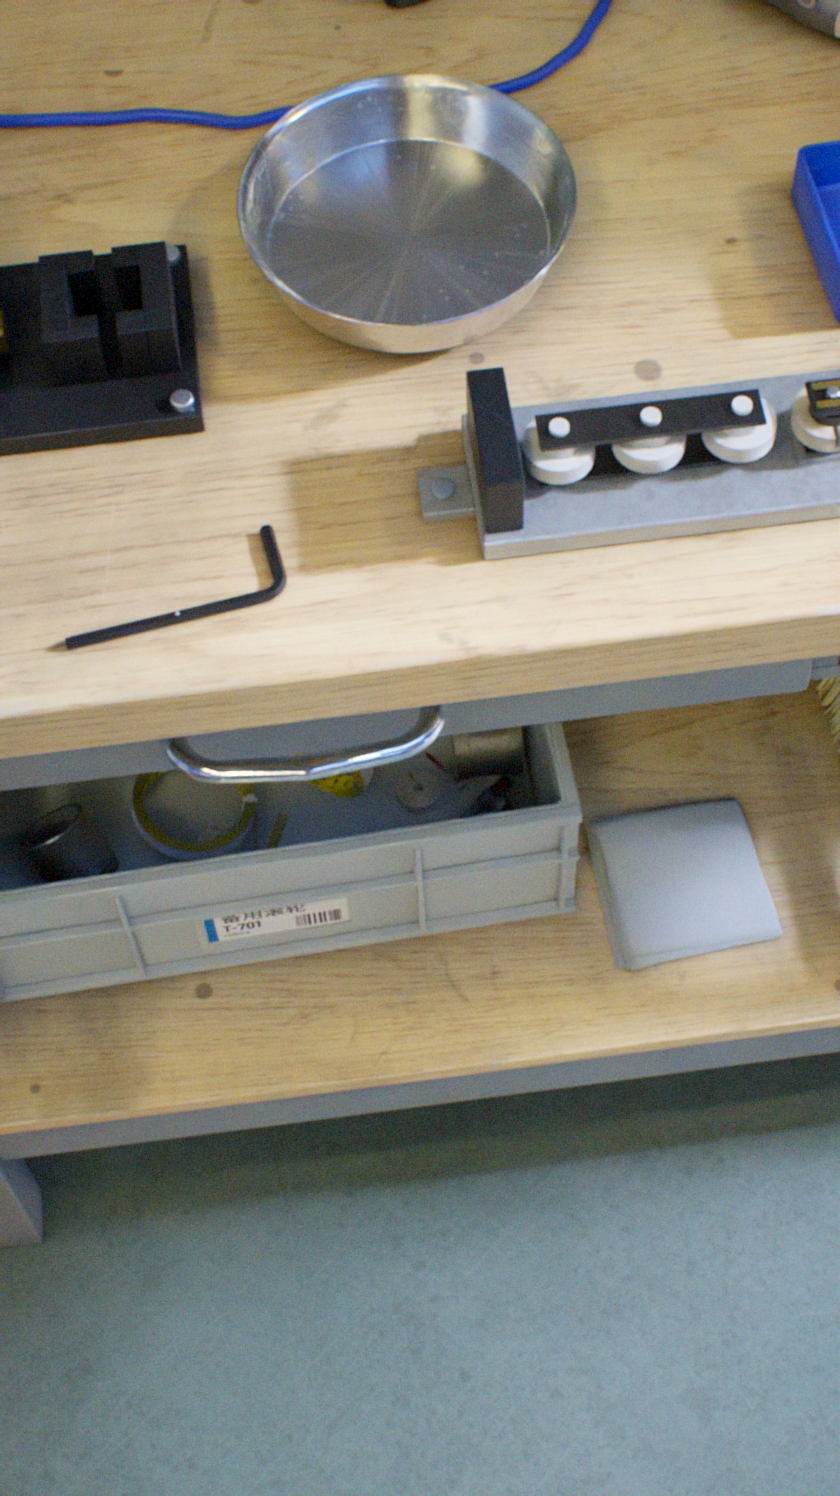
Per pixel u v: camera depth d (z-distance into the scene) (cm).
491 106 99.6
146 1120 148.1
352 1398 158.4
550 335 97.4
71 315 94.5
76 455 95.0
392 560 91.7
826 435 90.5
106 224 101.6
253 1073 144.9
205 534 92.7
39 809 153.8
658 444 90.4
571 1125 168.1
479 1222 164.6
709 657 91.7
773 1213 164.2
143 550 92.4
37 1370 160.2
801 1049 151.9
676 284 98.7
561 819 136.8
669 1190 165.3
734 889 149.4
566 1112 168.7
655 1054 149.3
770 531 91.8
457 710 103.9
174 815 153.2
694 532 91.6
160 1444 157.2
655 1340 159.8
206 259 100.3
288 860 135.9
